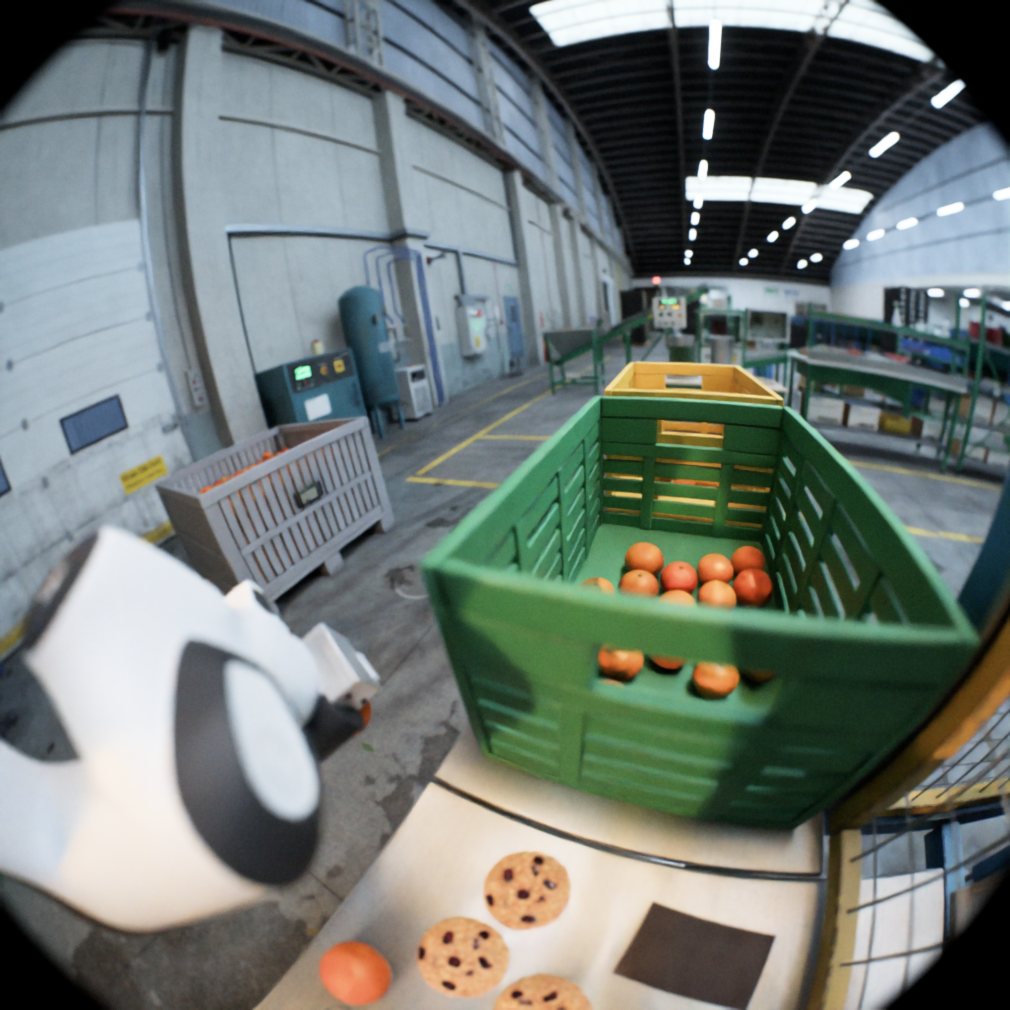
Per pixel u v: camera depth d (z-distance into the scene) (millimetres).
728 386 910
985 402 1322
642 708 193
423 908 197
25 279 1013
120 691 77
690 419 531
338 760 984
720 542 582
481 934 168
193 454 2947
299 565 1781
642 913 170
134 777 64
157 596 114
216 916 437
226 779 81
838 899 94
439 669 1323
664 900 174
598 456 623
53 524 1701
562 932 169
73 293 1489
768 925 119
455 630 239
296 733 135
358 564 2065
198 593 144
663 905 168
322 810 115
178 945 303
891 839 88
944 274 6839
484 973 137
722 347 2795
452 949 157
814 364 2281
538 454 368
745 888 158
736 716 167
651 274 30055
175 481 1887
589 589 180
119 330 2012
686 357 2997
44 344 1382
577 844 240
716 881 174
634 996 105
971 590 101
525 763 310
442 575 216
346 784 906
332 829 765
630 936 154
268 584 1621
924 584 120
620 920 169
